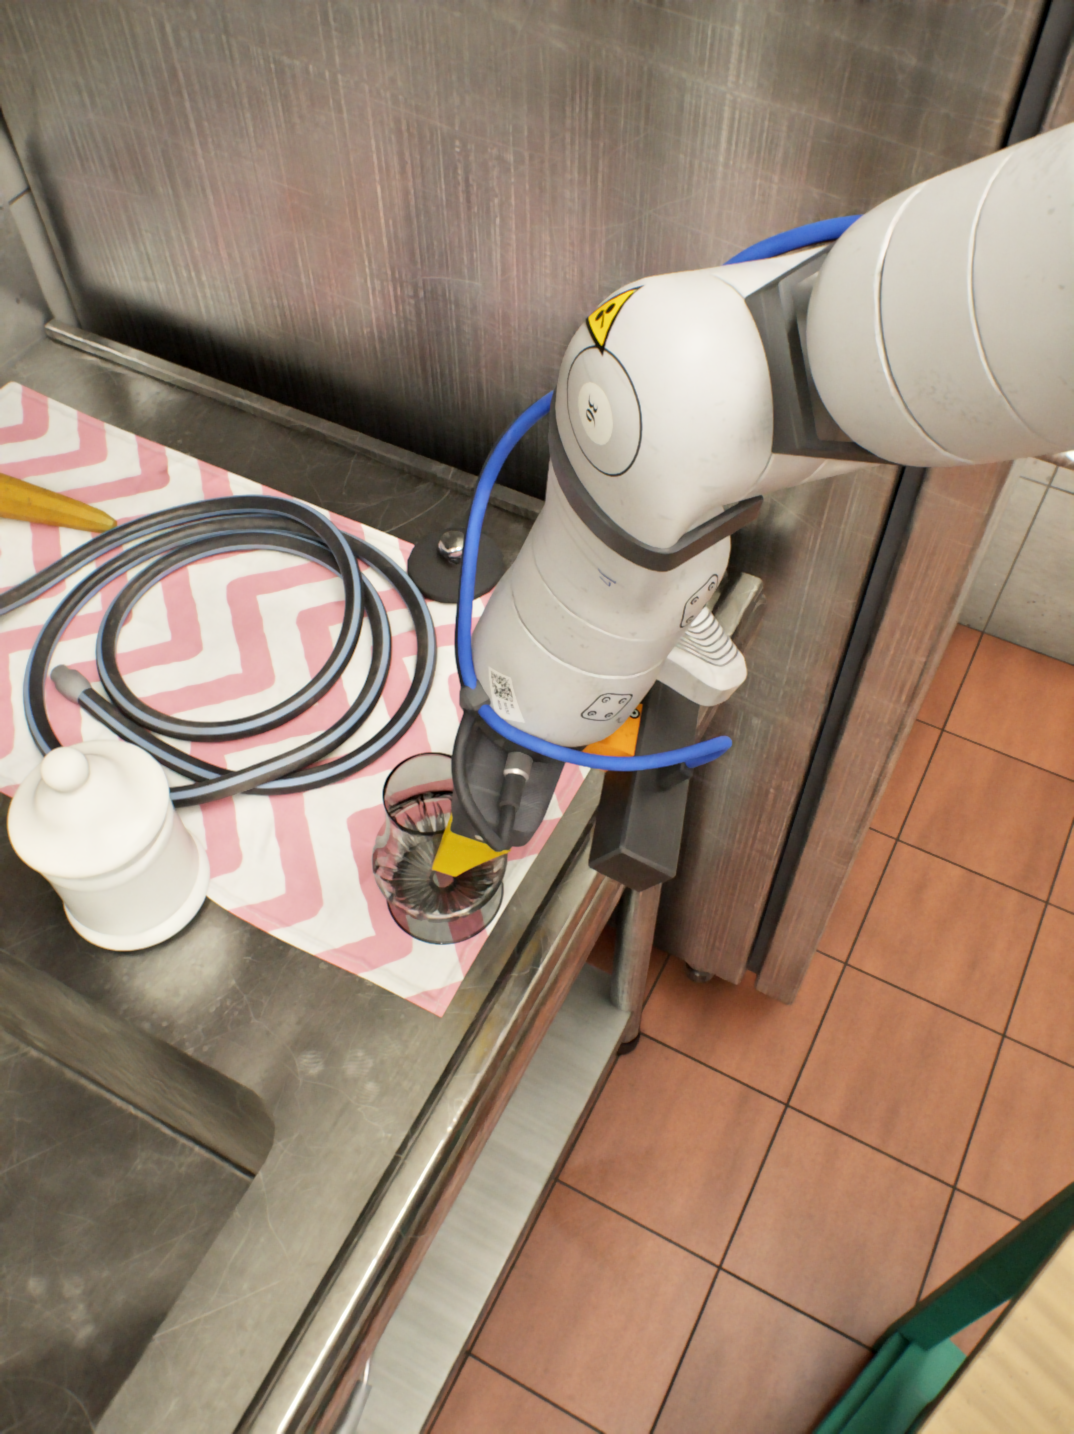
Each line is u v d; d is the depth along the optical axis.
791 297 0.330
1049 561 1.699
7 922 0.715
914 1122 1.438
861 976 1.542
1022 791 1.695
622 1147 1.424
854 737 0.969
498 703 0.497
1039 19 0.541
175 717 0.783
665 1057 1.485
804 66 0.600
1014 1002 1.521
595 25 0.635
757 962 1.357
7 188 0.948
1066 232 0.245
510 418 0.883
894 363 0.288
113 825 0.630
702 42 0.615
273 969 0.697
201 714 0.797
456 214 0.769
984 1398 0.625
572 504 0.397
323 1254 0.610
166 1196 0.896
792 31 0.590
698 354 0.337
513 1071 0.684
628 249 0.727
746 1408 1.272
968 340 0.269
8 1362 0.835
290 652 0.826
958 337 0.271
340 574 0.853
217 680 0.813
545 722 0.491
